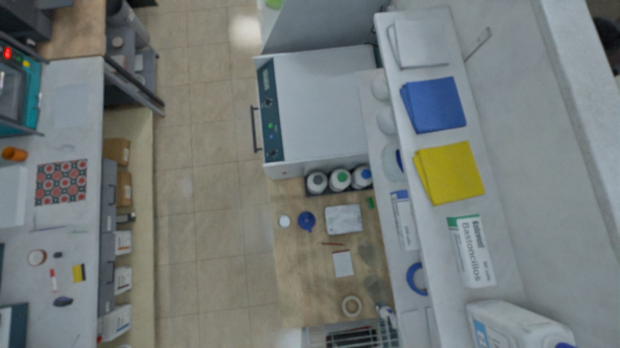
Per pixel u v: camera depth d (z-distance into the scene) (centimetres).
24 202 150.3
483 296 61.9
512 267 63.2
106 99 245.1
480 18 67.2
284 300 145.3
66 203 151.0
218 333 216.5
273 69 128.9
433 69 73.2
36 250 144.1
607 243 44.8
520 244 63.2
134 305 203.7
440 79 71.2
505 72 61.6
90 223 148.9
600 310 47.2
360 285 146.9
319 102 124.9
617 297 44.3
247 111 254.1
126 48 219.6
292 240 151.5
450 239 64.4
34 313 139.8
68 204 150.9
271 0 180.7
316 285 146.8
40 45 170.5
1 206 150.2
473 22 69.9
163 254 228.3
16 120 146.2
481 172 67.6
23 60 155.0
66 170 154.6
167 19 273.3
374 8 119.1
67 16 174.7
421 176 66.5
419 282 90.7
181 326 217.4
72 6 164.7
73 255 145.6
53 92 164.2
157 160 244.4
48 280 143.0
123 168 224.4
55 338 137.5
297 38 132.3
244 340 215.6
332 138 121.5
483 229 64.9
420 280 90.9
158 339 215.4
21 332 134.2
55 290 140.8
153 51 254.4
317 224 153.3
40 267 144.3
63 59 170.7
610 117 46.1
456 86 71.0
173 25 272.0
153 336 199.8
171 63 263.6
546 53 51.4
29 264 144.6
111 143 218.2
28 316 139.5
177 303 220.8
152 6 275.7
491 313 53.4
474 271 58.7
